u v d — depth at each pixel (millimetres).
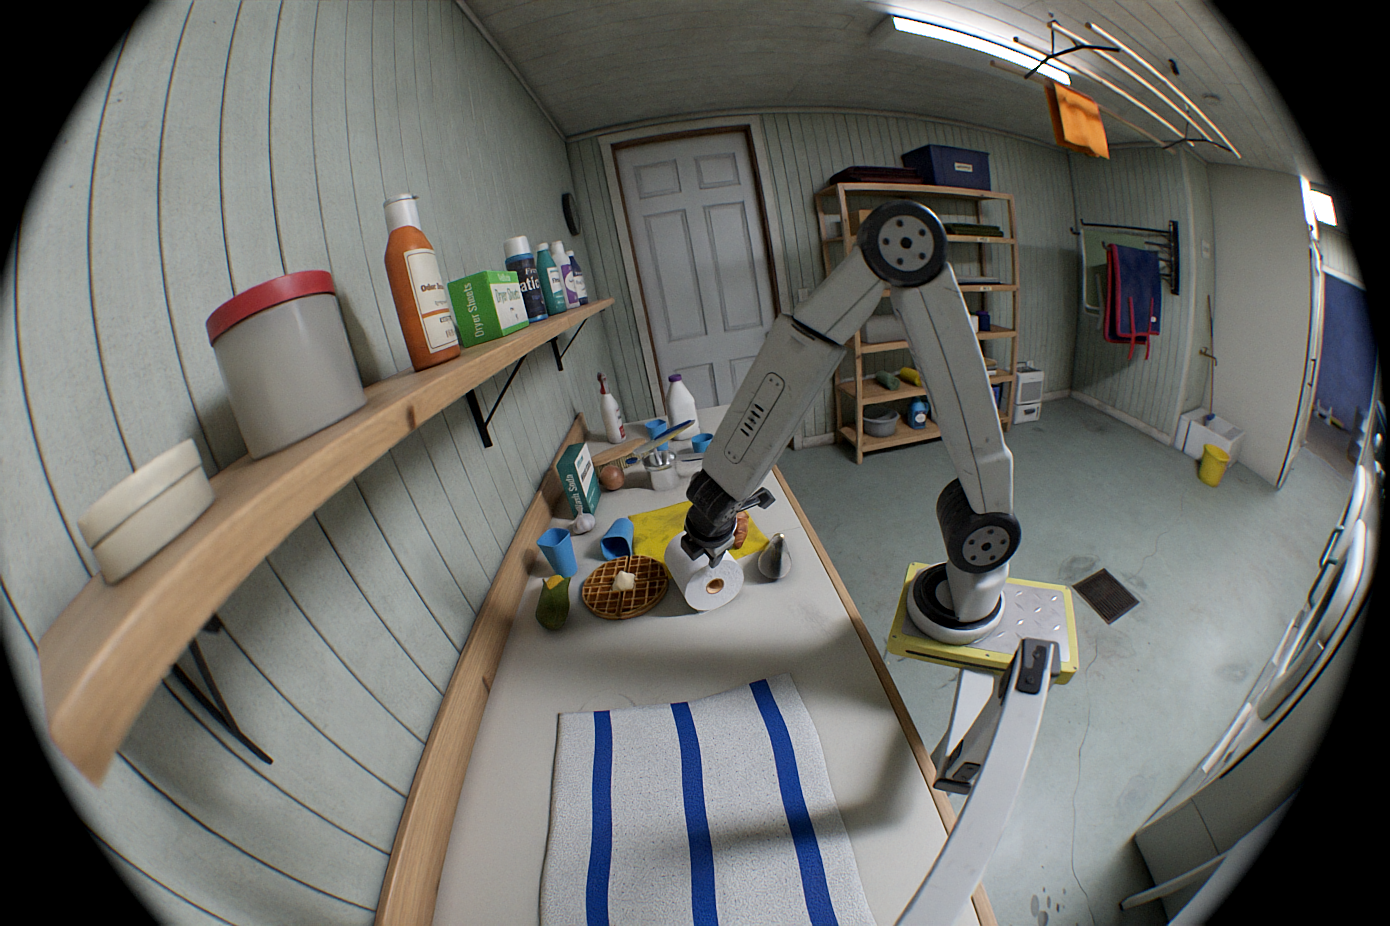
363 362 469
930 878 106
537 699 575
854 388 2818
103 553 51
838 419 3068
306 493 142
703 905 268
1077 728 803
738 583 708
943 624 411
